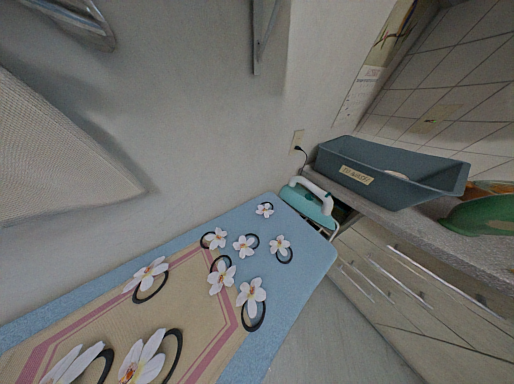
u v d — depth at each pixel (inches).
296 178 19.55
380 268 23.10
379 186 19.44
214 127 11.84
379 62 22.91
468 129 25.67
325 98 19.67
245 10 9.14
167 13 7.53
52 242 10.66
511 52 22.58
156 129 9.53
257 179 21.46
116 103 8.02
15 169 5.95
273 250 14.67
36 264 11.12
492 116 24.31
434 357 25.56
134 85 7.99
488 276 15.42
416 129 28.69
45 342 10.49
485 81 23.82
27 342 10.58
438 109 26.44
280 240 15.46
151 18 7.35
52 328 10.85
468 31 23.72
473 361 21.78
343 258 30.96
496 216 15.89
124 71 7.62
